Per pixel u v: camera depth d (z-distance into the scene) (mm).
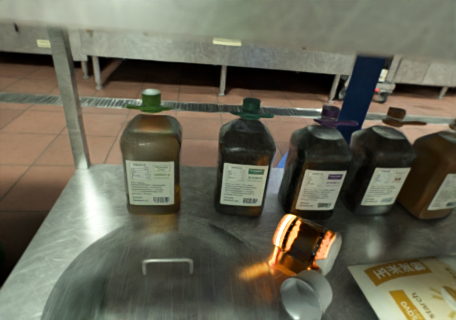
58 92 2022
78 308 523
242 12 99
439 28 110
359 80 1091
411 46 112
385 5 103
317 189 790
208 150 1543
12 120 1599
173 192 765
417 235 847
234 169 750
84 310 516
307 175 765
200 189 927
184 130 1717
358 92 1111
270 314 579
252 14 99
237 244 715
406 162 808
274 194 946
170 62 3063
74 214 773
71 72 797
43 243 682
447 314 558
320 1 100
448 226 897
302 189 789
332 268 711
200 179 974
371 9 103
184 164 1402
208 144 1600
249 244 737
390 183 841
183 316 505
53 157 1334
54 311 536
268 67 2179
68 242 693
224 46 2061
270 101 2323
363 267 672
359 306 629
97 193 856
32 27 2194
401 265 657
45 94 1967
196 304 526
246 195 795
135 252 611
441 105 2764
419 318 551
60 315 525
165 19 97
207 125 1810
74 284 574
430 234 856
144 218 790
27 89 2010
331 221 861
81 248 682
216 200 827
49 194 1117
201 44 2034
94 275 574
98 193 857
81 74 2417
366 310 623
